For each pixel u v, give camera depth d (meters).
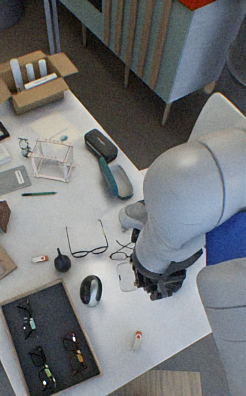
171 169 0.168
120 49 1.959
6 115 1.157
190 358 1.477
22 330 0.820
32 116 1.145
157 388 0.902
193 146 0.171
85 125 1.106
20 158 1.068
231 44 1.499
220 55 1.691
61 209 0.971
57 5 2.729
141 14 1.641
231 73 1.436
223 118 1.090
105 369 0.772
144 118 2.112
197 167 0.163
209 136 0.174
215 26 1.497
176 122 2.075
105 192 0.984
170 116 2.101
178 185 0.166
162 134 2.043
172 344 0.783
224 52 1.686
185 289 0.837
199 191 0.165
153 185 0.181
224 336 0.193
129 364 0.772
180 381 0.905
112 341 0.798
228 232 0.183
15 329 0.823
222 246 0.187
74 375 0.762
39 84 1.093
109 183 0.900
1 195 1.011
